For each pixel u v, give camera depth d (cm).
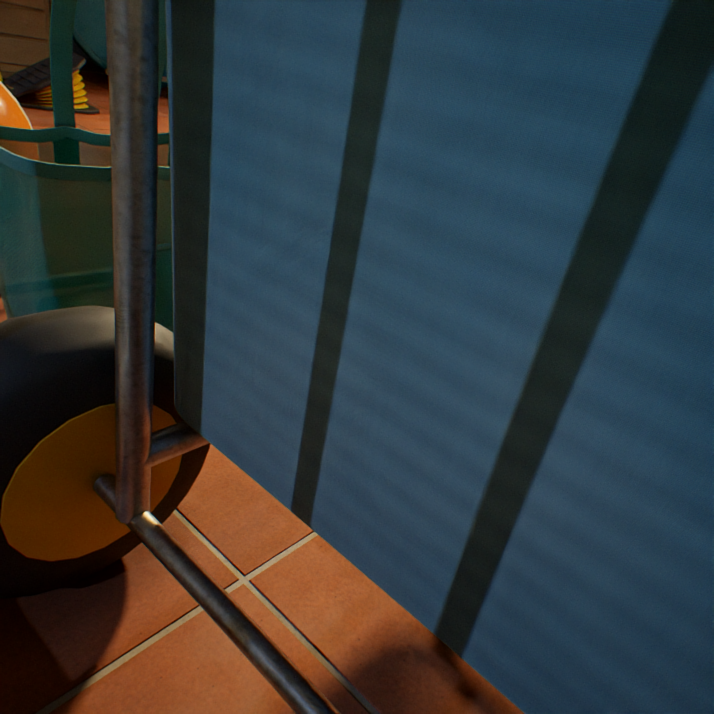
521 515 24.1
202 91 29.6
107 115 221.6
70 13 68.0
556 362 21.1
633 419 19.9
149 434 38.0
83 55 301.5
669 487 19.8
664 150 17.2
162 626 47.8
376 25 22.1
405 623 52.3
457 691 47.8
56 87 69.5
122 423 36.6
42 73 208.0
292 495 34.6
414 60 21.5
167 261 71.7
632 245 18.4
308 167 26.4
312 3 23.8
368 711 45.2
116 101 27.9
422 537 28.3
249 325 32.6
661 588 21.0
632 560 21.5
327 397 30.0
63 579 45.9
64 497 41.5
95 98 246.4
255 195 29.2
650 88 17.0
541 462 22.7
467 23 19.9
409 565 29.5
